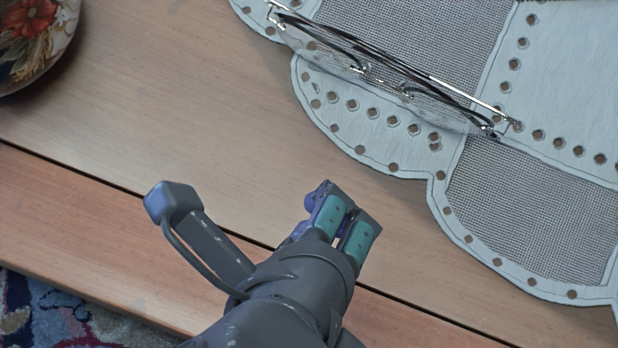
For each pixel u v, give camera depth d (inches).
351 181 37.17
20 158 36.85
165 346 56.08
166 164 37.02
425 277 36.85
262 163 37.14
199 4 37.75
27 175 36.79
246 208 36.93
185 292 36.49
